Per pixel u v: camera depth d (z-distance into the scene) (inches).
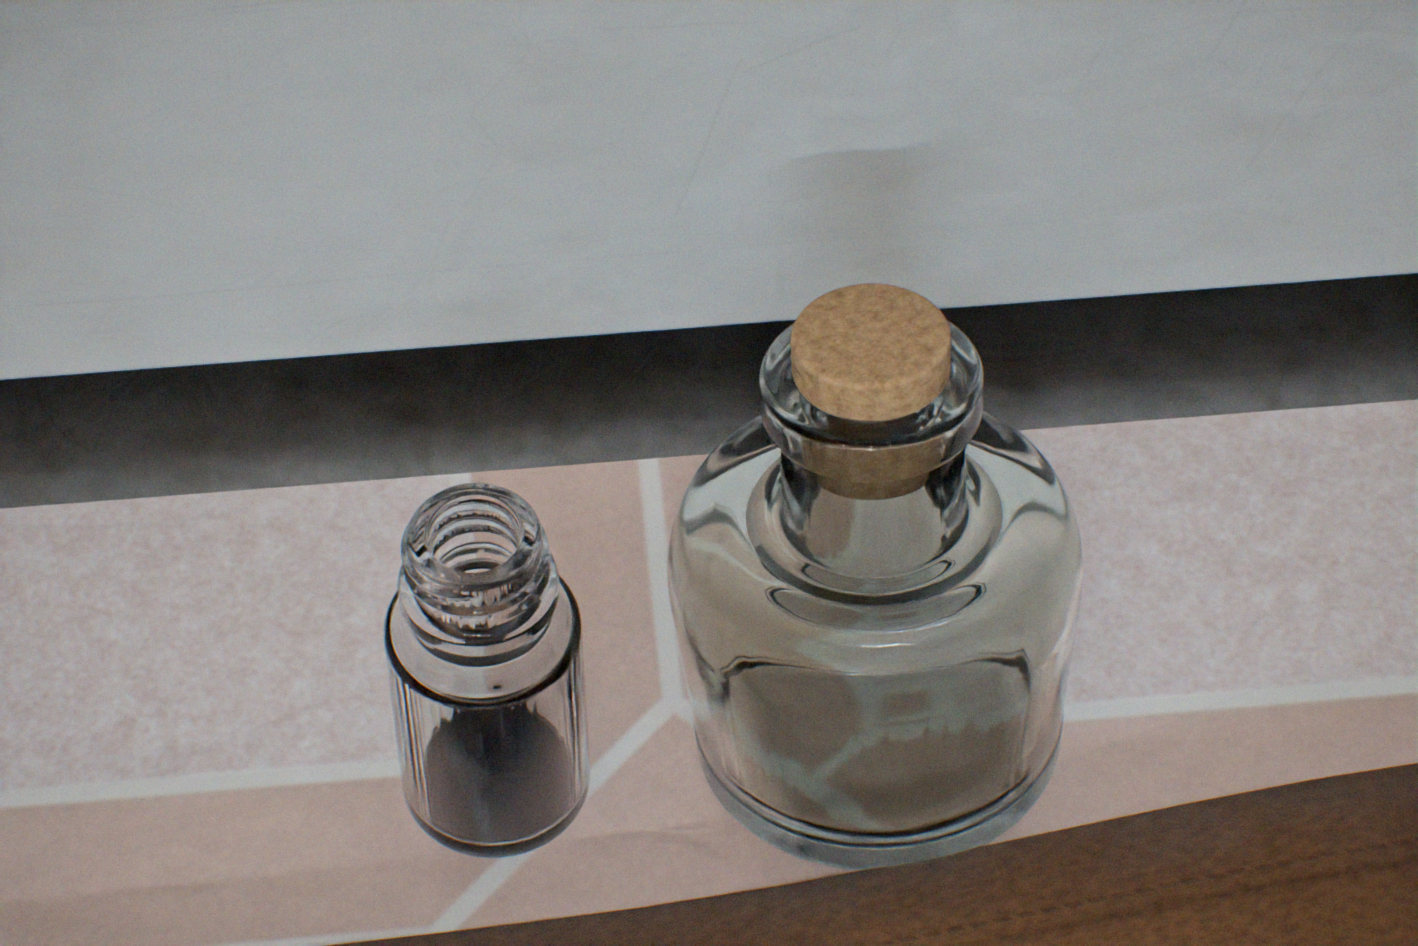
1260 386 22.06
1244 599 21.20
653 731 20.70
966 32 19.84
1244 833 19.86
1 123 19.70
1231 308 22.28
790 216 20.81
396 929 19.97
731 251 20.99
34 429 21.83
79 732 20.70
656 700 20.82
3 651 21.02
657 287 21.16
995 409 21.97
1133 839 19.85
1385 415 21.97
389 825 20.35
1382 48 20.22
